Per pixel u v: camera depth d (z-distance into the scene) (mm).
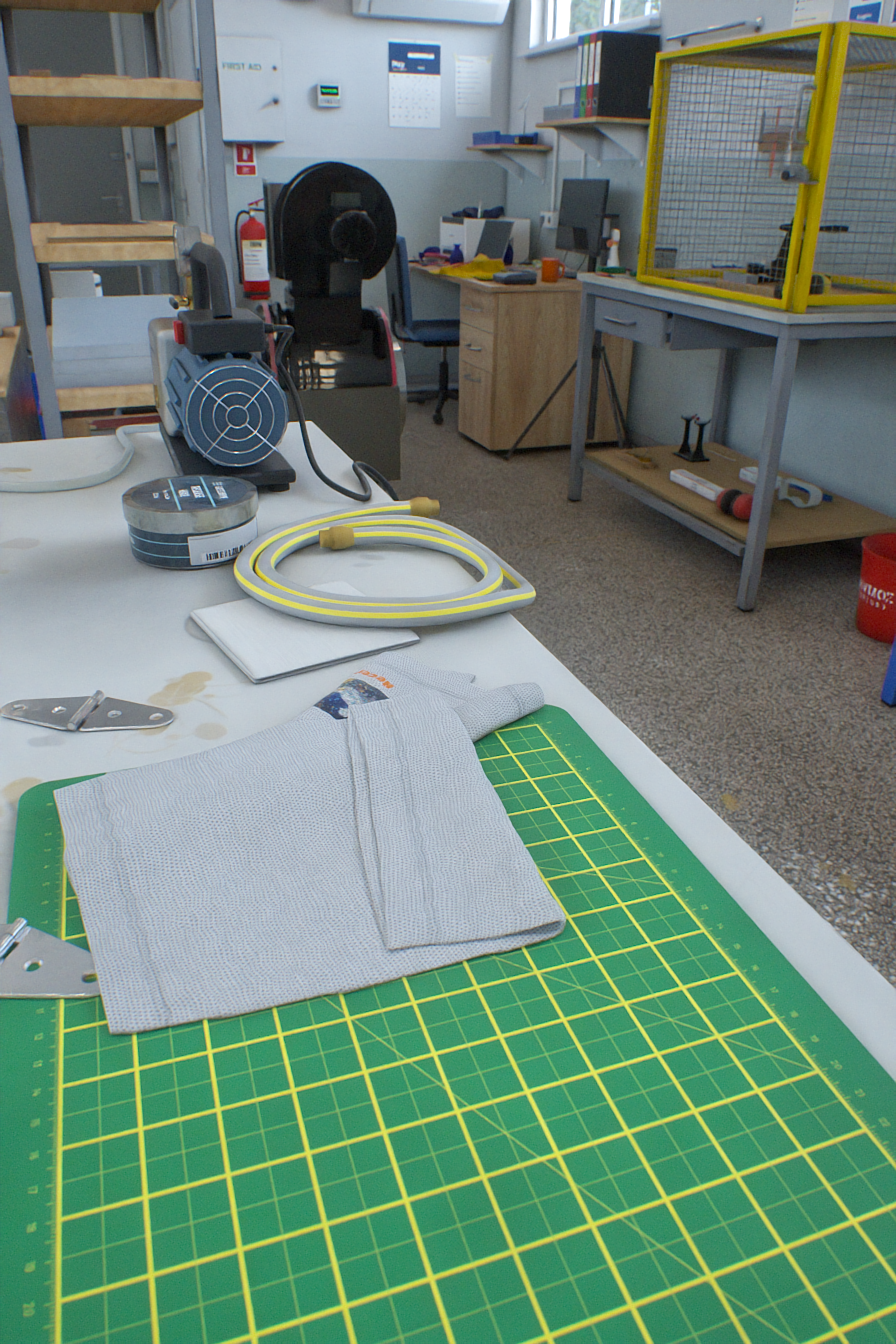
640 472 3473
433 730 508
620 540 3410
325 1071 333
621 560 3230
